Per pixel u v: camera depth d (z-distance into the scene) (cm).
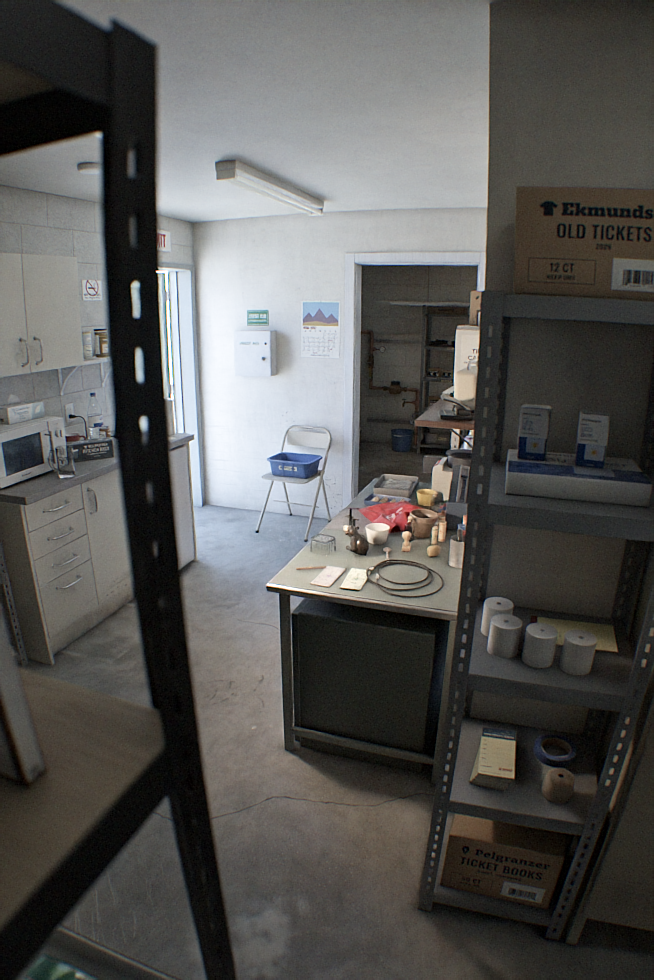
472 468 109.3
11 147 30.9
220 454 491.2
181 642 37.3
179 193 324.9
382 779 205.1
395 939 142.9
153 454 32.4
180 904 153.0
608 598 143.8
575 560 143.9
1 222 271.5
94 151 225.3
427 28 123.9
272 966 135.2
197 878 42.0
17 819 29.9
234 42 132.1
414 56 140.9
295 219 410.2
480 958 136.2
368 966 135.3
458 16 117.0
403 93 169.6
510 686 120.7
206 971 53.0
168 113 185.2
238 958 137.2
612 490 109.7
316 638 203.2
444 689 188.4
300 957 137.9
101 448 304.2
